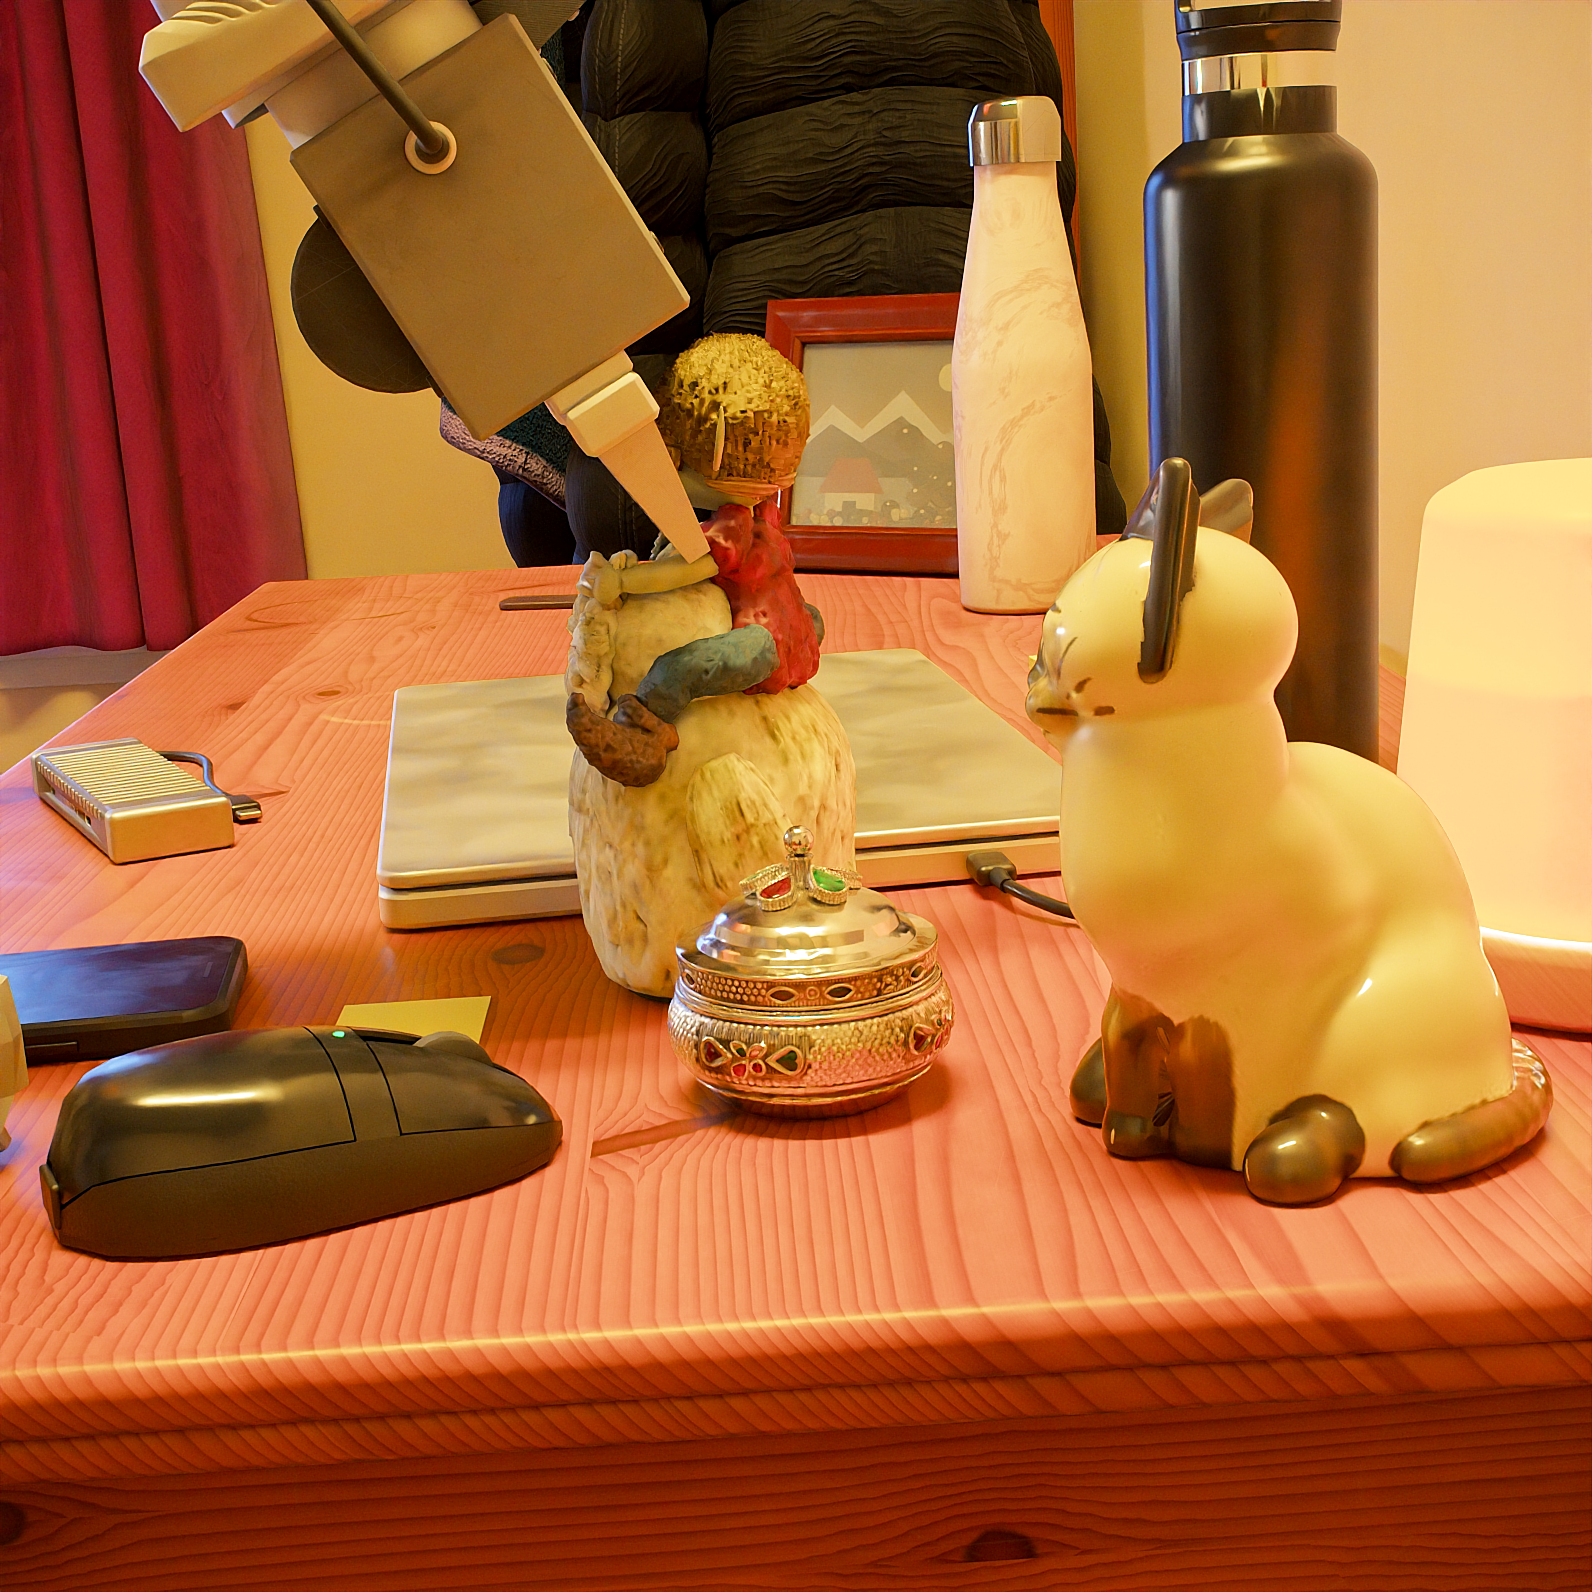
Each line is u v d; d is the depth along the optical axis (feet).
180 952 2.159
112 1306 1.505
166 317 10.737
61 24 10.335
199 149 10.406
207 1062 1.613
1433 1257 1.473
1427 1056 1.583
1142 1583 1.636
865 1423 1.471
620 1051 1.933
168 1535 1.604
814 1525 1.618
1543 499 1.802
